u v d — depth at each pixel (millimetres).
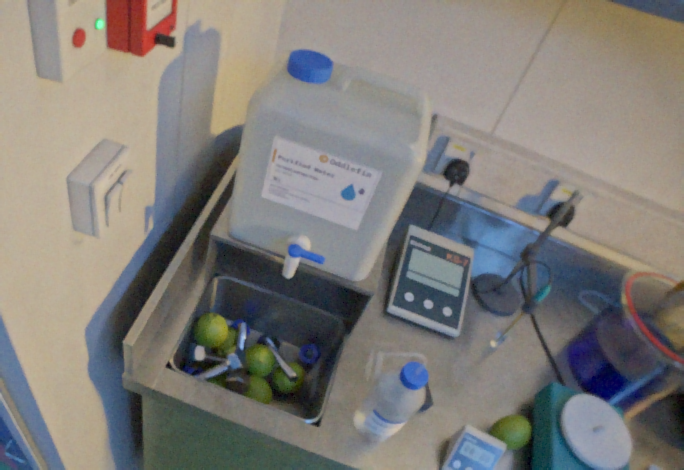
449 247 996
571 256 1032
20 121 438
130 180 619
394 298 947
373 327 935
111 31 508
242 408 810
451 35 837
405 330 939
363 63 944
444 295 951
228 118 1113
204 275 966
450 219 1097
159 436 1033
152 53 643
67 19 393
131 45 514
